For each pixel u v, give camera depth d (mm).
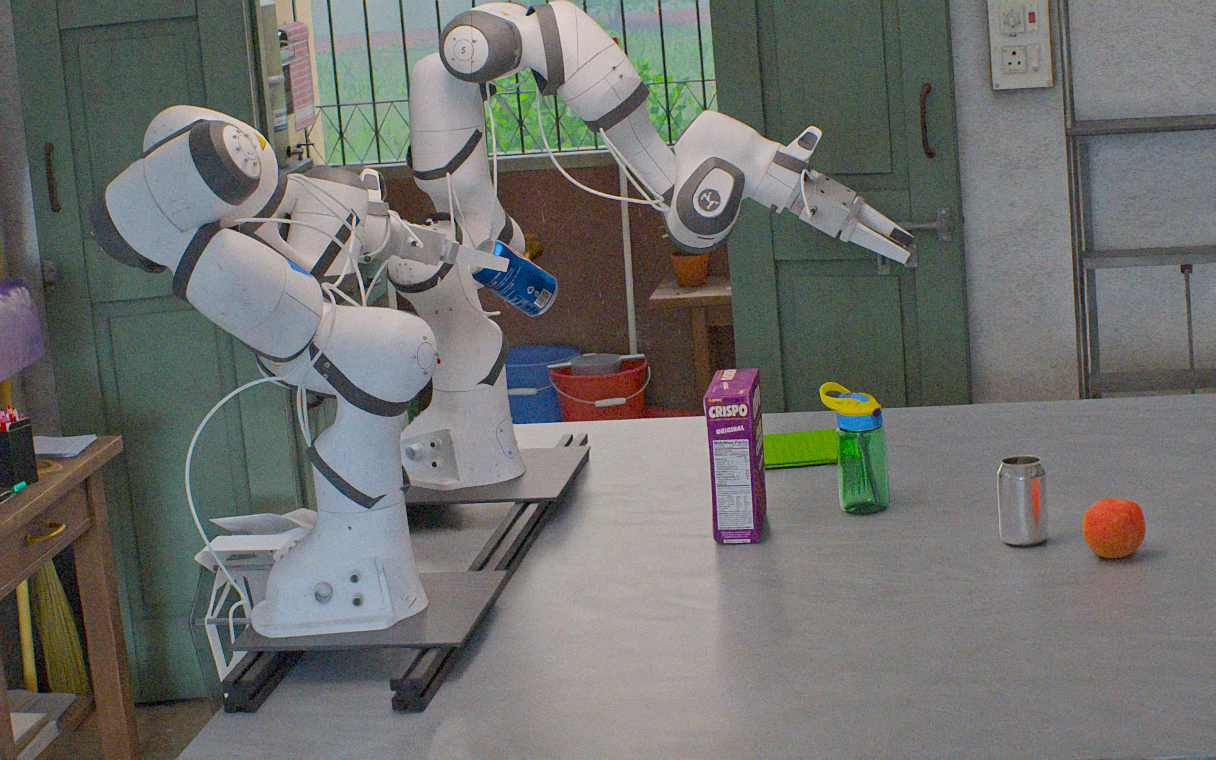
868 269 5175
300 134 7886
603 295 7853
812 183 3609
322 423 6251
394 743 2861
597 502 3808
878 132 5095
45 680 5655
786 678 2969
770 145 3614
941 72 5012
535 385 7611
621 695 2960
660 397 7897
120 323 5446
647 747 2785
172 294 5433
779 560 3437
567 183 7793
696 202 3576
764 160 3598
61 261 5405
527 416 7645
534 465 3870
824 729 2792
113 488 5515
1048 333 5247
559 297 7877
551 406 7643
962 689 2877
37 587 5462
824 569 3379
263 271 2941
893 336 5182
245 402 5490
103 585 4942
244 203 3087
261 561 5347
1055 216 5191
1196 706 2750
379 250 3398
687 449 4079
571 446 3993
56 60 5315
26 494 4559
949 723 2775
